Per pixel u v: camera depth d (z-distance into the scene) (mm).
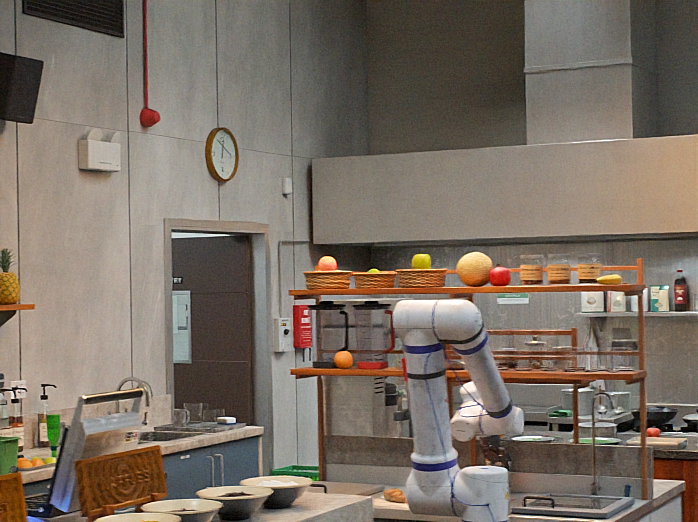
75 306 7311
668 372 9457
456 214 9082
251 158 8943
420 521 5277
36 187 7051
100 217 7518
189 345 9261
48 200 7133
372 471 5945
